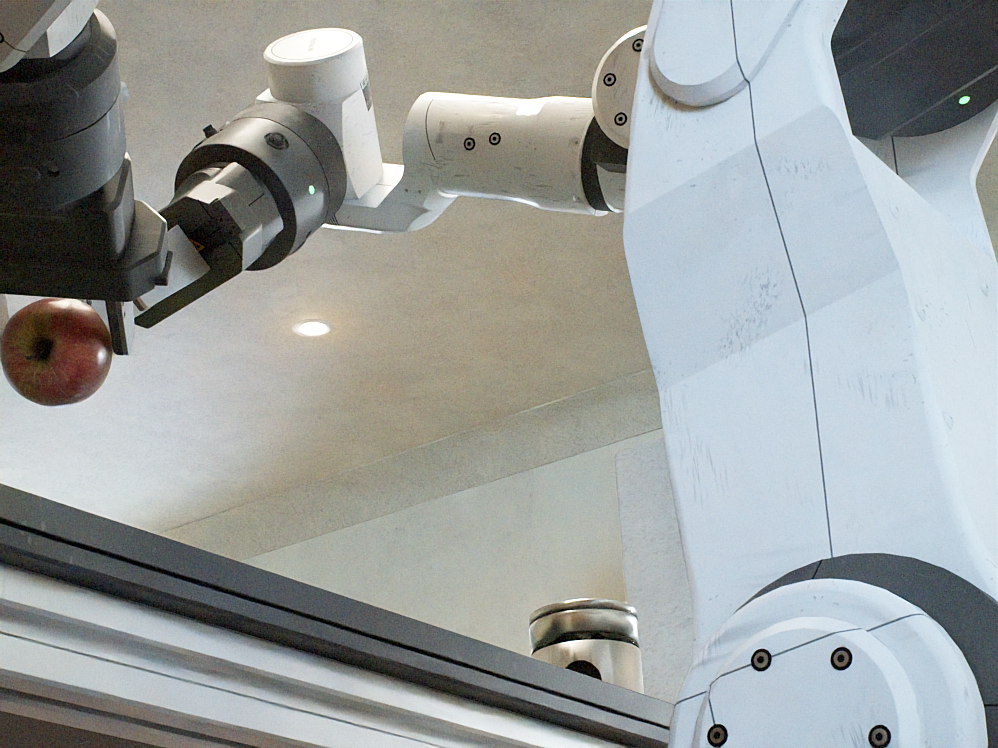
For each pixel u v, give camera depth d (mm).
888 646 649
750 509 745
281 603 718
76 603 654
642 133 796
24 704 655
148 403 4405
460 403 4486
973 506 705
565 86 3309
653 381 4395
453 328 4131
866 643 647
